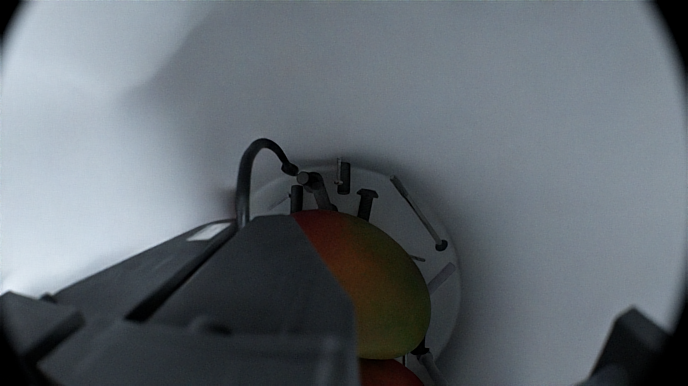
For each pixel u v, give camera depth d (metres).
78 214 0.091
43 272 0.074
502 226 0.163
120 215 0.121
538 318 0.136
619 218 0.071
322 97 0.130
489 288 0.201
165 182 0.142
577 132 0.072
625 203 0.066
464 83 0.092
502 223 0.161
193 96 0.100
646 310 0.057
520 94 0.079
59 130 0.063
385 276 0.170
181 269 0.056
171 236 0.181
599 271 0.087
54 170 0.069
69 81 0.054
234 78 0.100
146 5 0.052
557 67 0.059
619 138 0.057
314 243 0.176
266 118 0.144
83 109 0.066
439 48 0.080
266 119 0.145
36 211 0.067
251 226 0.084
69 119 0.064
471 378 0.181
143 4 0.051
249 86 0.109
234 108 0.123
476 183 0.160
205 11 0.063
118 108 0.079
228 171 0.191
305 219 0.197
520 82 0.075
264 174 0.241
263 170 0.229
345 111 0.145
